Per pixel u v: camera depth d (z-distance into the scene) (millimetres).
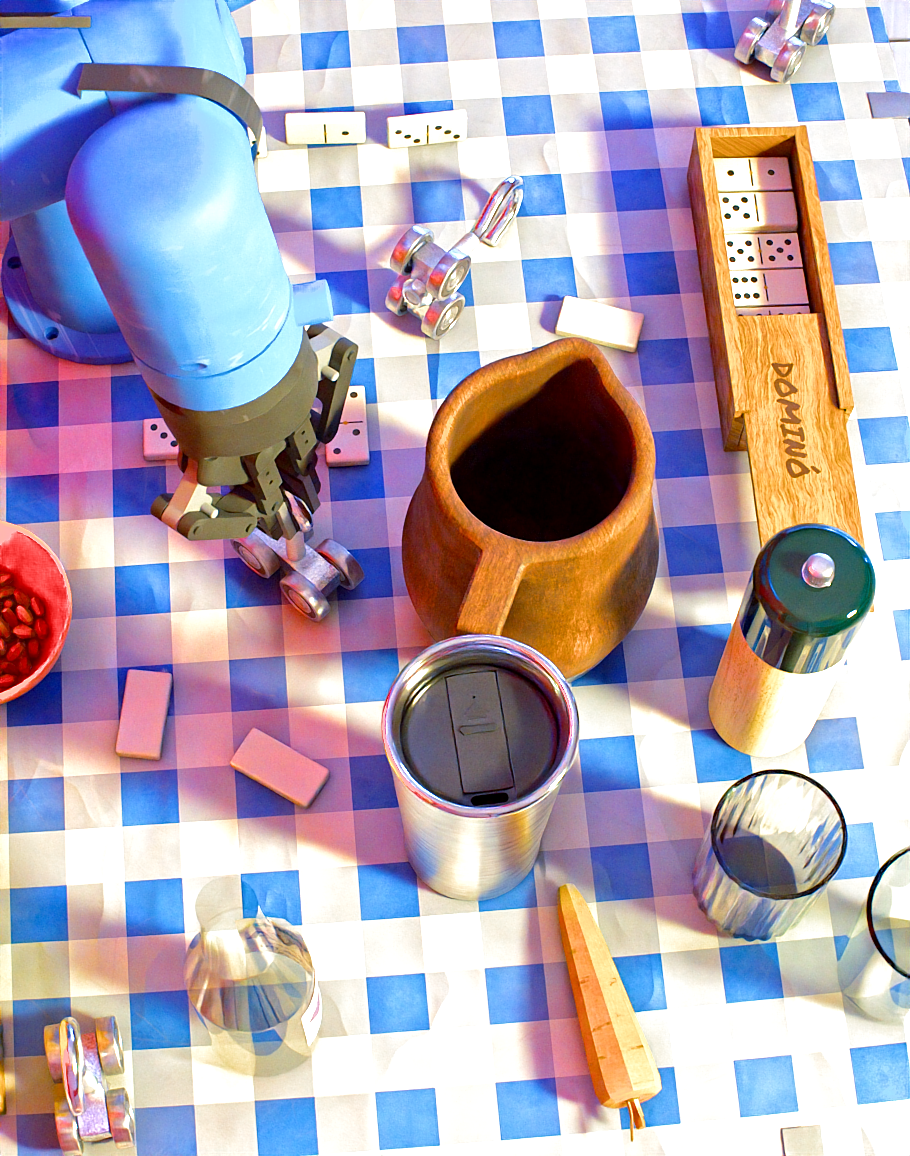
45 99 857
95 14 868
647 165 1292
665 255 1266
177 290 848
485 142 1296
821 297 1200
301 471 1060
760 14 1344
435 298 1218
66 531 1183
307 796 1114
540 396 1059
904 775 1135
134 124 841
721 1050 1071
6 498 1190
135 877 1102
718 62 1327
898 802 1128
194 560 1177
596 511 1150
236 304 873
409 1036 1071
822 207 1283
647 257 1265
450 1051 1068
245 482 1022
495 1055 1068
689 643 1163
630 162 1293
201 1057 1064
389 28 1331
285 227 1268
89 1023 1069
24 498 1190
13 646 1135
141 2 867
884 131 1308
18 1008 1071
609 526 999
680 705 1149
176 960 1084
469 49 1326
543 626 1057
